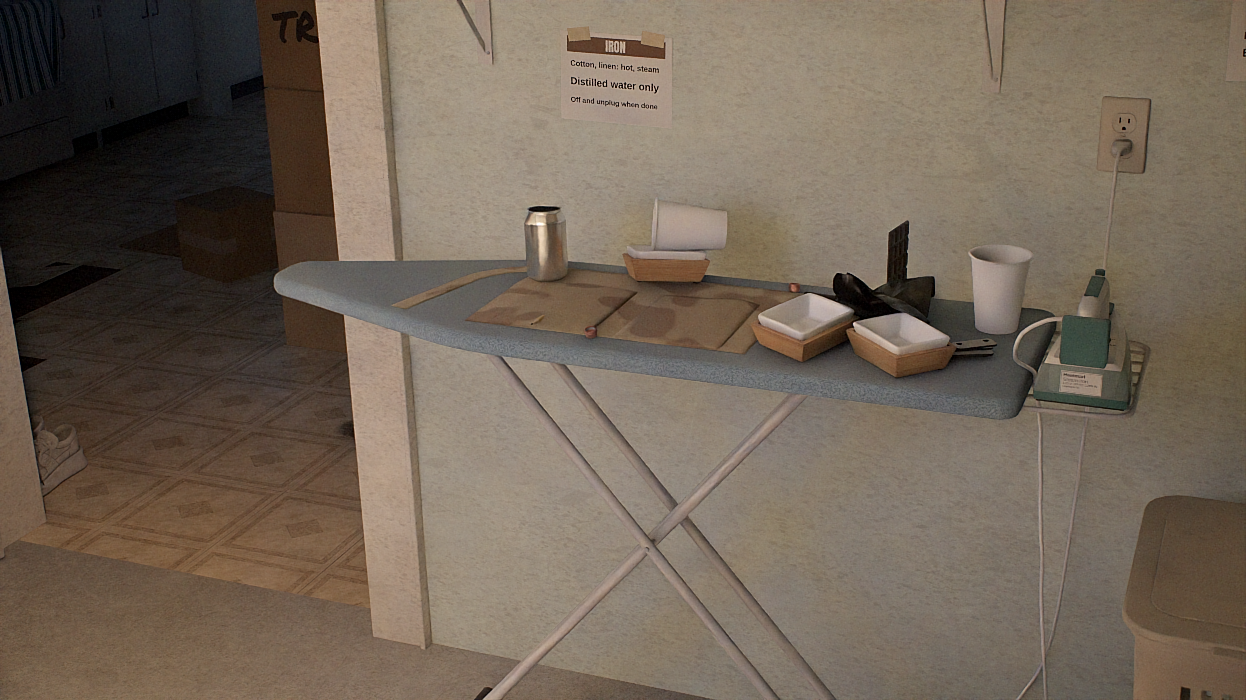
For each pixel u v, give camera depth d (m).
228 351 4.866
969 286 2.589
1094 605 2.697
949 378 2.150
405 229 2.952
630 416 2.910
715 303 2.428
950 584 2.785
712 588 2.970
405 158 2.901
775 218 2.674
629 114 2.706
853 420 2.747
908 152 2.551
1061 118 2.444
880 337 2.162
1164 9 2.336
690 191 2.714
